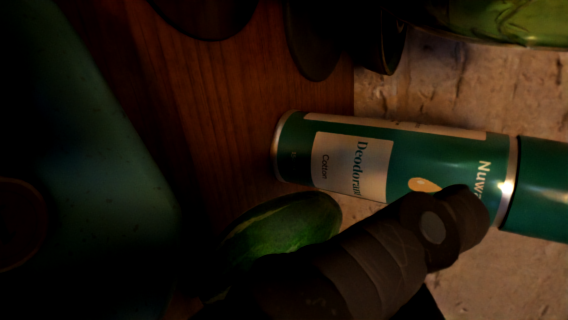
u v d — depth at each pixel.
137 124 0.108
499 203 0.129
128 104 0.103
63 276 0.087
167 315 0.136
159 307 0.097
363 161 0.158
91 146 0.079
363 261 0.052
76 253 0.089
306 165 0.176
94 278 0.093
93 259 0.093
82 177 0.084
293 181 0.193
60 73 0.065
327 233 0.120
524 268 0.308
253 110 0.164
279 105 0.185
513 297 0.331
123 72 0.099
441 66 0.259
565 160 0.118
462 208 0.071
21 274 0.077
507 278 0.324
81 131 0.076
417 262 0.056
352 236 0.056
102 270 0.095
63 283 0.087
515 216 0.128
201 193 0.142
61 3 0.078
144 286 0.098
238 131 0.156
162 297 0.098
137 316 0.095
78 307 0.090
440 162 0.140
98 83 0.068
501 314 0.350
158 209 0.094
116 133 0.076
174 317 0.141
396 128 0.157
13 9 0.053
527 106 0.238
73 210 0.086
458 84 0.259
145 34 0.103
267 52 0.165
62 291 0.087
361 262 0.052
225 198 0.157
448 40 0.246
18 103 0.067
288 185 0.214
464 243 0.069
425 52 0.260
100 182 0.087
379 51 0.163
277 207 0.125
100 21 0.089
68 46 0.061
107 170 0.084
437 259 0.059
